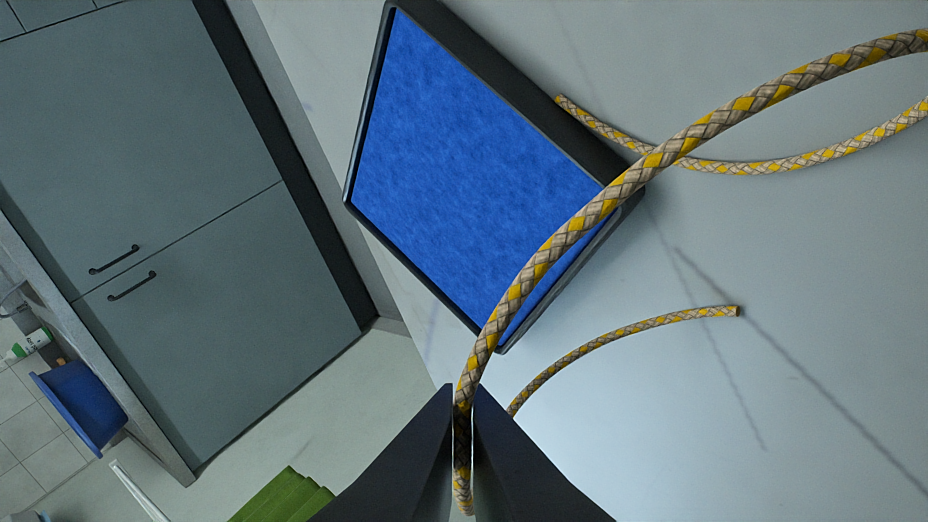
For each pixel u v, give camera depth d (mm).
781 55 160
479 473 104
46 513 2134
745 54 165
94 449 1880
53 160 1686
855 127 158
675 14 172
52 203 1692
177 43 1879
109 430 1930
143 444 2163
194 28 1909
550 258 101
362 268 2394
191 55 1909
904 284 171
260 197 2091
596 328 265
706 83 177
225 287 2032
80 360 1981
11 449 2147
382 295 2407
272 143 2170
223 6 2022
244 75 2086
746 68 167
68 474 2271
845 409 205
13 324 2126
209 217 1981
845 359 195
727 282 208
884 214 164
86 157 1738
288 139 2209
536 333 295
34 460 2196
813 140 166
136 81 1810
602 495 335
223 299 2031
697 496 282
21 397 2157
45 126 1668
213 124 1969
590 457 322
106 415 1920
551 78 210
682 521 300
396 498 83
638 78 190
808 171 171
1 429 2124
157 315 1896
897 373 186
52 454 2232
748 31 162
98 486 2167
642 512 318
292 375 2219
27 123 1641
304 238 2212
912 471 201
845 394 202
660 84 186
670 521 306
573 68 203
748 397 230
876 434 202
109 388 1829
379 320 2488
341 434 1936
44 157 1672
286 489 1308
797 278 191
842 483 223
